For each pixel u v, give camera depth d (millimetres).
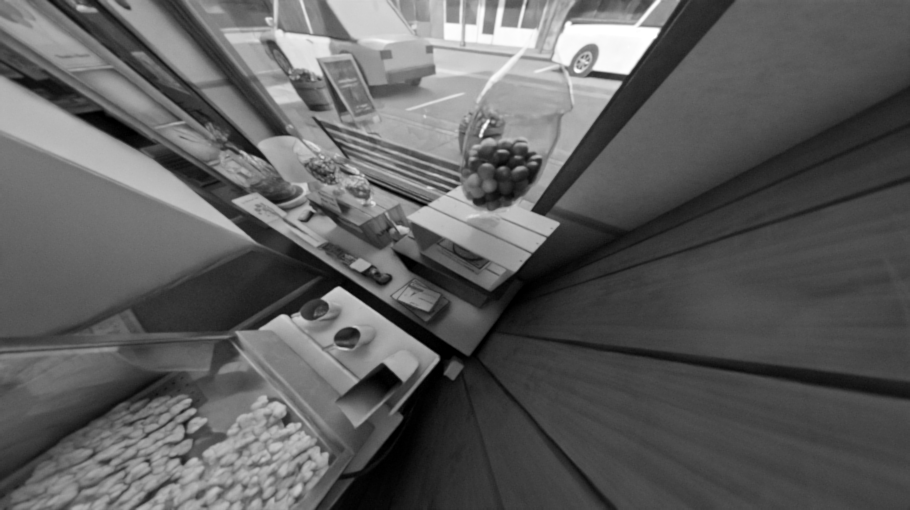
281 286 1312
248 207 944
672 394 124
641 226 345
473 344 671
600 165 307
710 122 213
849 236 110
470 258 488
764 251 142
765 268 133
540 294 556
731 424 95
